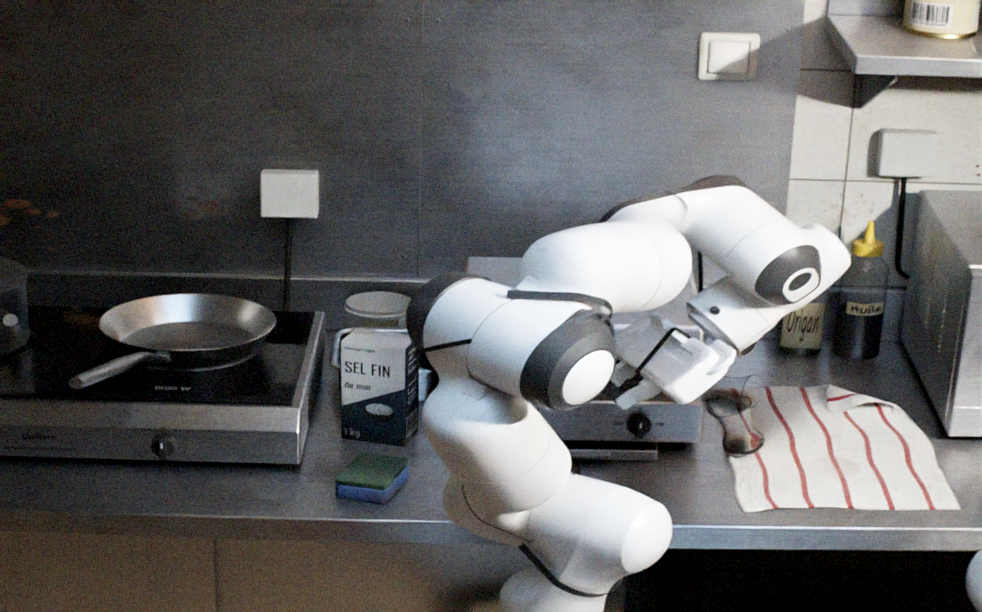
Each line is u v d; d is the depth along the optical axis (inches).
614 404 108.28
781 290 90.48
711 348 92.65
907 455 109.98
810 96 120.26
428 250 124.61
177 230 124.12
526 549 89.09
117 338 113.38
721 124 121.01
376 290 125.09
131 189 122.98
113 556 104.71
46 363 110.78
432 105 120.60
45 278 124.86
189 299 116.78
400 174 122.49
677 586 135.02
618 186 122.75
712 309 92.83
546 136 121.40
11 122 121.15
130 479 105.25
